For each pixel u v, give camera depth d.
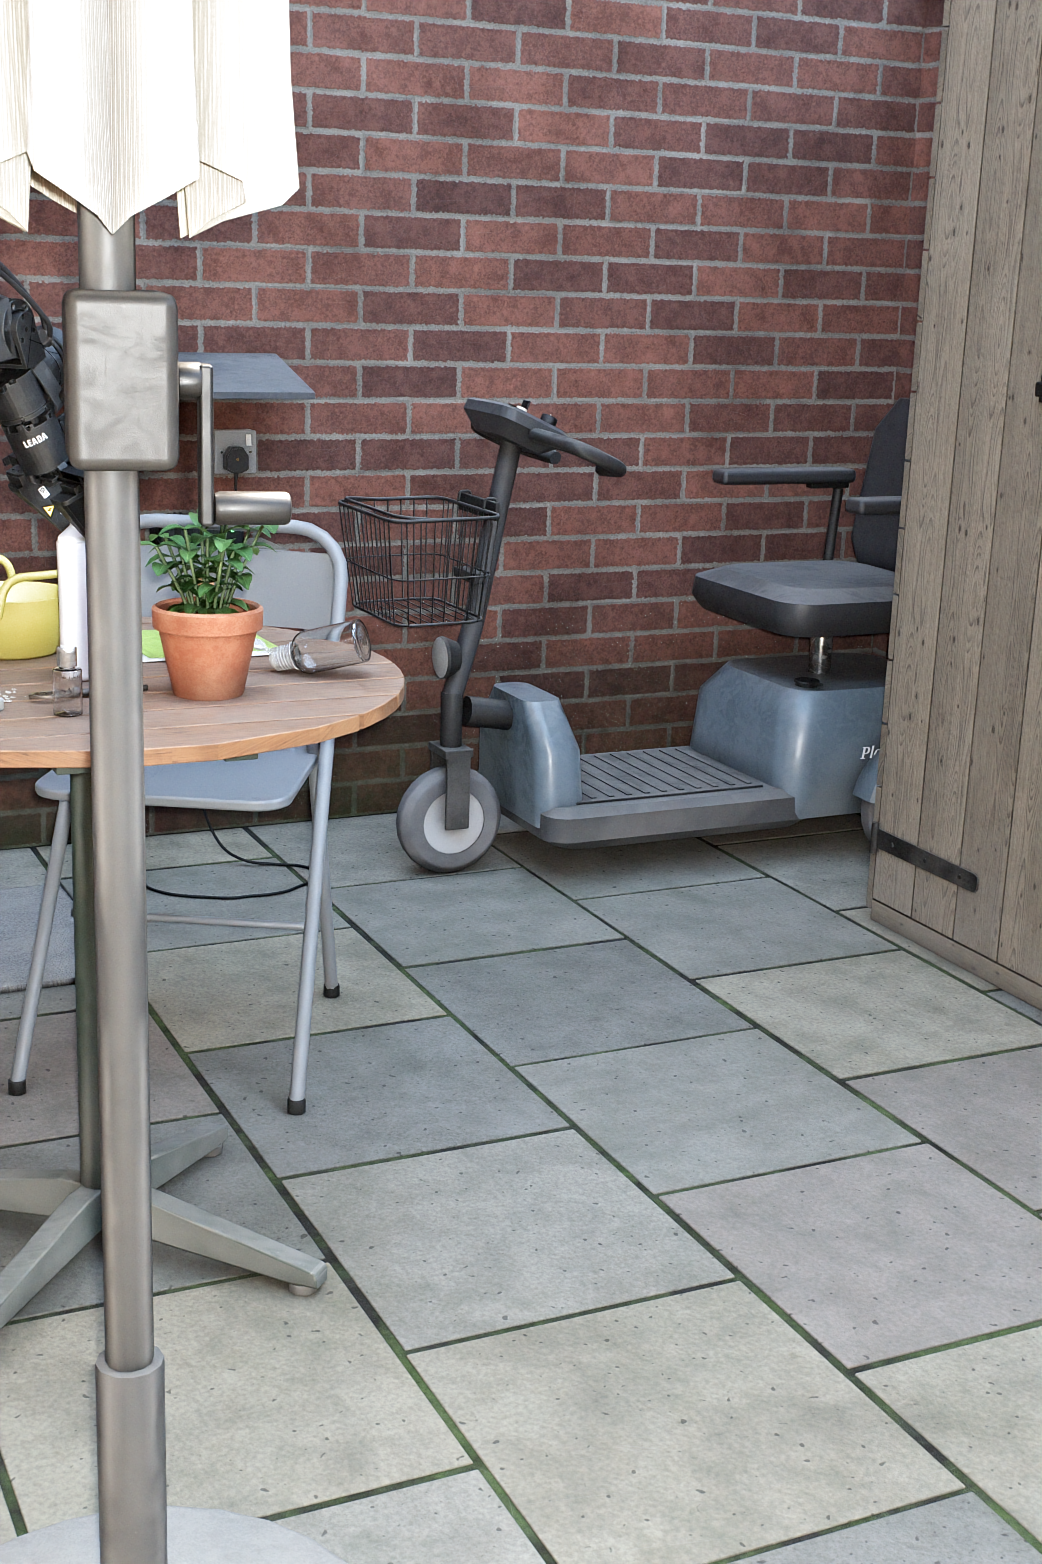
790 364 4.391
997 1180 2.614
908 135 4.372
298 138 3.780
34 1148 2.605
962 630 3.332
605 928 3.550
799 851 4.066
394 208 3.899
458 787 3.760
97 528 1.323
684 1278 2.332
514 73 3.936
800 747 3.897
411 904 3.643
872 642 4.689
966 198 3.230
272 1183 2.537
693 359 4.280
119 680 1.351
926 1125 2.776
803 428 4.449
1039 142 3.058
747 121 4.190
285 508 1.357
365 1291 2.276
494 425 3.592
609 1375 2.122
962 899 3.393
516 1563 1.810
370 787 4.203
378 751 4.191
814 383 4.431
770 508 4.466
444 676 3.712
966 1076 2.951
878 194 4.377
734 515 4.429
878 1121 2.783
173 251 3.731
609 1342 2.187
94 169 1.201
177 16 1.163
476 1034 3.047
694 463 4.349
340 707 2.053
